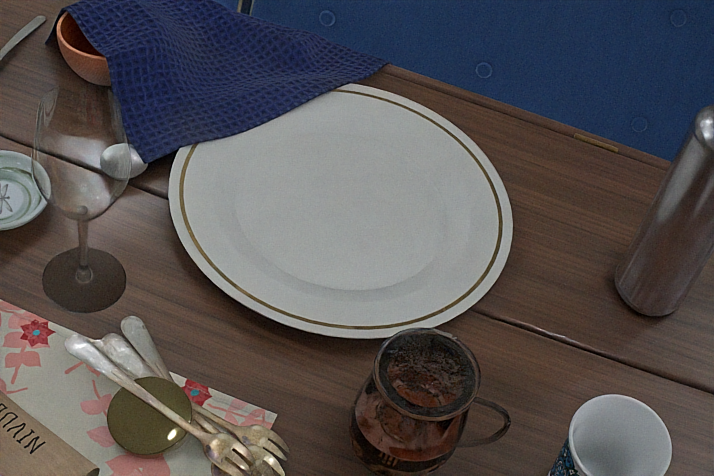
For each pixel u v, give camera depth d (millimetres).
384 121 1054
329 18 1469
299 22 1496
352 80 1086
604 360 867
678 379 854
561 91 1385
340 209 976
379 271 924
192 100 1047
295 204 977
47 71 1099
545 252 957
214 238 927
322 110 1059
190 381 835
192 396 825
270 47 1128
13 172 976
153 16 1078
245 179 997
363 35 1466
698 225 811
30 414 802
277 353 861
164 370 825
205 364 849
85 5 1081
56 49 1126
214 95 1061
